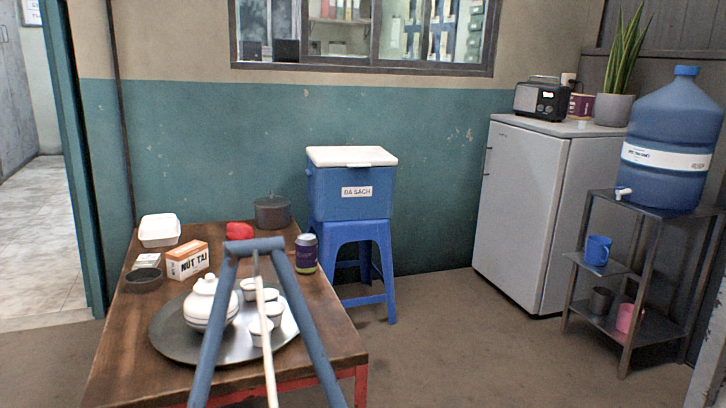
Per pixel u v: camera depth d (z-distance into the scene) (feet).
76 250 7.920
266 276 4.383
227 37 5.608
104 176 5.588
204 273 4.379
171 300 3.762
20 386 4.884
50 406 4.643
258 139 6.112
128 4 5.153
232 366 3.134
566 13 7.242
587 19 7.419
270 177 6.327
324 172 5.503
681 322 5.858
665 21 6.652
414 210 7.339
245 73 5.805
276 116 6.105
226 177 6.112
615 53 6.198
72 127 5.306
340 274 7.204
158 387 2.933
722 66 5.582
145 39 5.310
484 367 5.538
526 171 6.370
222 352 3.267
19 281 6.866
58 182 11.410
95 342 5.619
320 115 6.315
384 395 5.001
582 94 7.009
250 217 6.398
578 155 5.876
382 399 4.943
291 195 6.516
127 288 3.985
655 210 5.062
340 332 3.586
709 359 4.278
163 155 5.752
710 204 5.802
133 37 5.263
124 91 5.392
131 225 5.869
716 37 6.031
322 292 4.153
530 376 5.431
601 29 7.728
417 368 5.453
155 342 3.275
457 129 7.170
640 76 6.590
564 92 6.315
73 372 5.113
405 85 6.633
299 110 6.191
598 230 6.431
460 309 6.757
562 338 6.203
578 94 6.968
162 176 5.823
